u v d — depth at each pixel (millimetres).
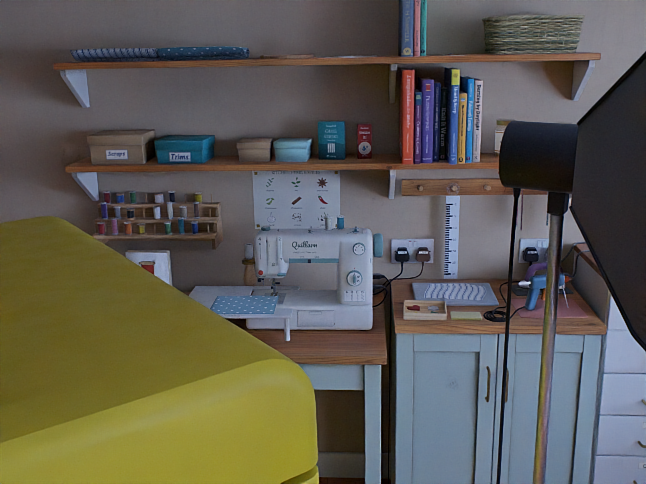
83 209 2565
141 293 891
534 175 994
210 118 2450
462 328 2118
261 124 2445
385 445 2740
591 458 2290
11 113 2488
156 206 2481
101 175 2527
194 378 664
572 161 959
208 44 2385
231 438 678
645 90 802
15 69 2447
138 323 796
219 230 2503
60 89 2456
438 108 2219
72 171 2318
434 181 2438
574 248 2462
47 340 759
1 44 2428
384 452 2749
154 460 635
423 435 2248
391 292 2453
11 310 850
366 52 2361
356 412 2711
